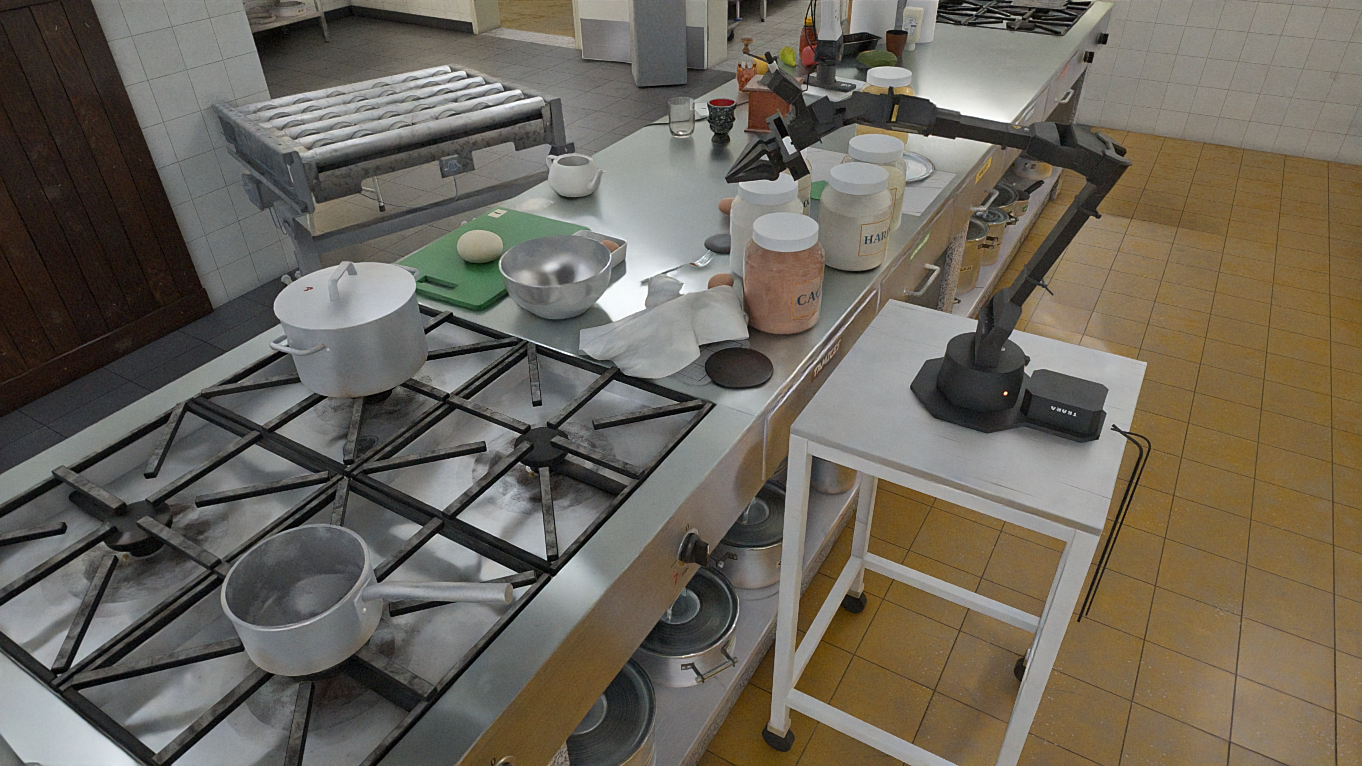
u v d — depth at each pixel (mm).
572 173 2098
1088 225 4042
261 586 1066
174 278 3335
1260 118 4709
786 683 1745
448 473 1387
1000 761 1535
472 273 1803
